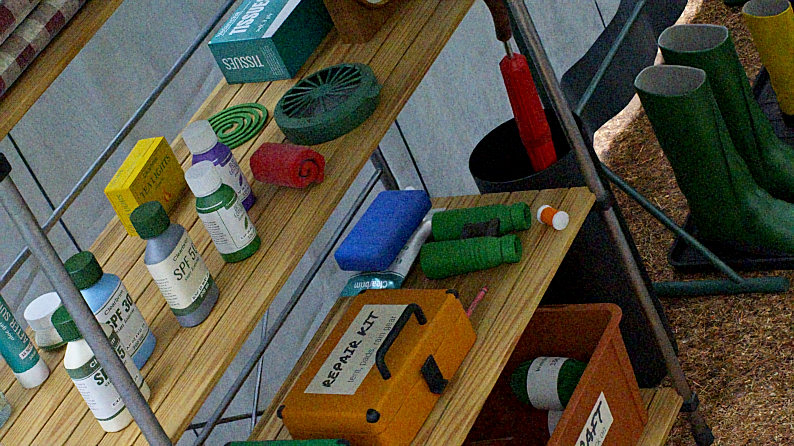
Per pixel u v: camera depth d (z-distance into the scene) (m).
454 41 3.740
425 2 2.918
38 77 2.175
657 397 3.366
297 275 3.311
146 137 3.056
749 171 3.685
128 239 2.713
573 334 3.307
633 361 3.532
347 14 2.872
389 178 3.309
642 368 3.544
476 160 3.469
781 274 3.678
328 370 2.878
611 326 3.202
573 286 3.442
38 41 2.208
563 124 3.076
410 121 3.599
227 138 2.820
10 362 2.491
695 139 3.624
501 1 3.105
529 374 3.278
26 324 2.830
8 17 2.173
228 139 2.816
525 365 3.311
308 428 2.838
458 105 3.781
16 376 2.508
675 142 3.645
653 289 3.564
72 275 2.378
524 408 3.459
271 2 2.944
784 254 3.682
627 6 4.313
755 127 3.746
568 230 3.085
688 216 3.880
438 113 3.683
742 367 3.518
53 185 2.875
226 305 2.483
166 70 3.073
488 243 3.059
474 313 3.012
